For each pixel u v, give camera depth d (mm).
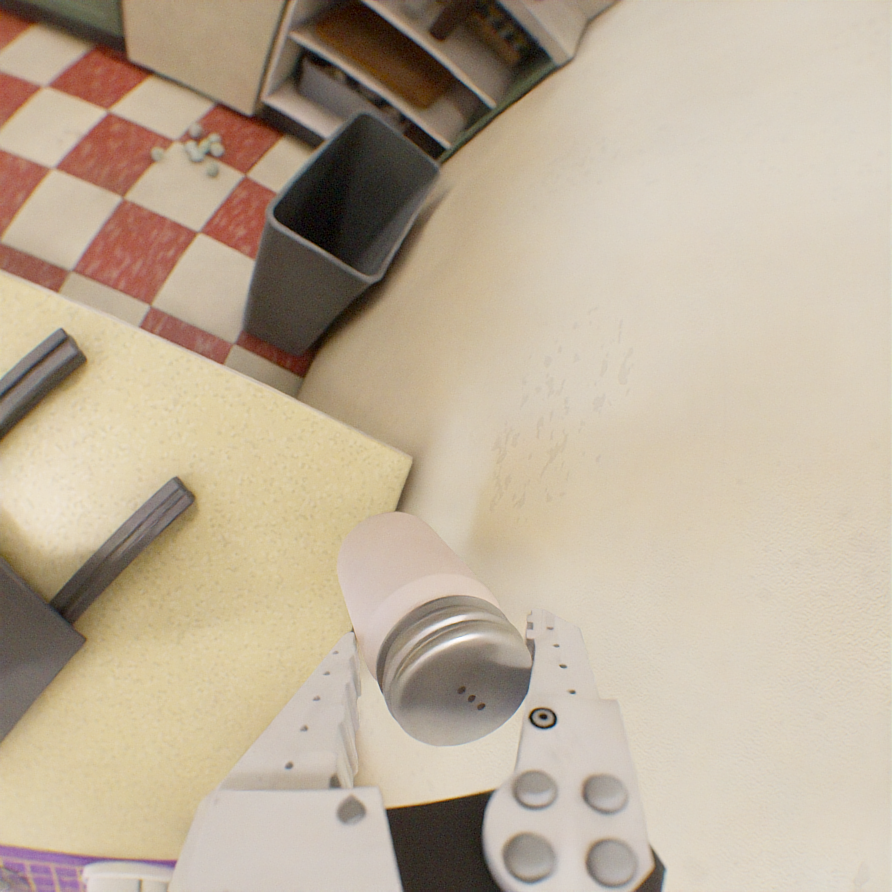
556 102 349
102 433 150
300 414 219
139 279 709
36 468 128
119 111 475
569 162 257
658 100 165
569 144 269
